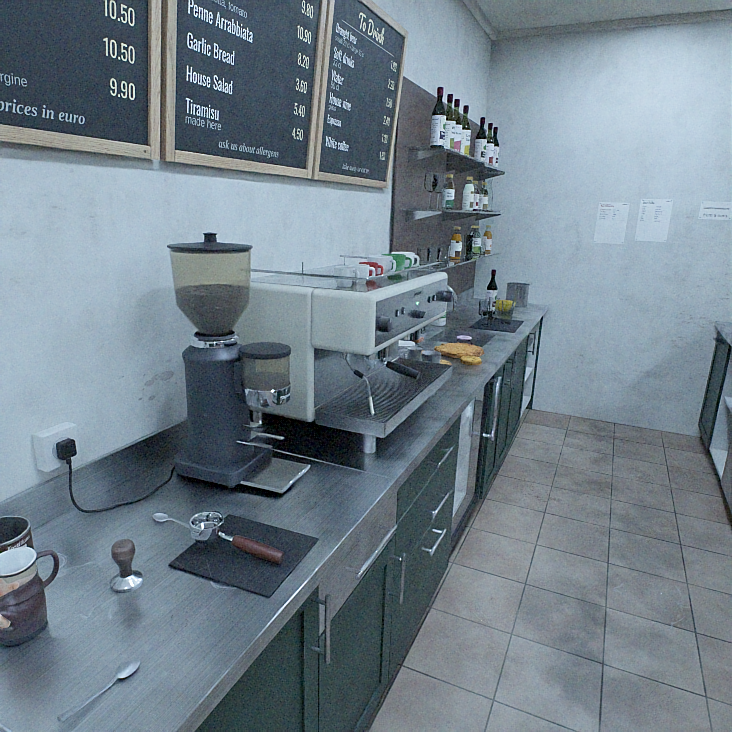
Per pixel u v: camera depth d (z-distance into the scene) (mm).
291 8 1654
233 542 1071
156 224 1383
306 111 1861
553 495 3179
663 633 2132
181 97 1354
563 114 3970
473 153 3940
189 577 1026
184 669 820
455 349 2708
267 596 976
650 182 3842
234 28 1459
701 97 3598
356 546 1318
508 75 4061
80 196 1178
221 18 1408
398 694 1832
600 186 3982
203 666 826
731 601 2321
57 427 1189
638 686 1885
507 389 3224
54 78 1055
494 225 4369
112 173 1243
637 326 4103
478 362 2524
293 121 1807
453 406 1980
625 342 4166
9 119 999
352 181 2271
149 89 1257
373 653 1587
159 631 892
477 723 1733
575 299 4245
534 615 2215
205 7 1351
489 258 4449
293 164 1868
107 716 738
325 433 1709
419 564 1894
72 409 1236
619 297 4108
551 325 4369
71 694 770
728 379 3468
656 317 4034
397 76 2436
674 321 3990
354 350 1470
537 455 3706
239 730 949
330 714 1319
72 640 867
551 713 1774
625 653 2029
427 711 1771
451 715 1759
